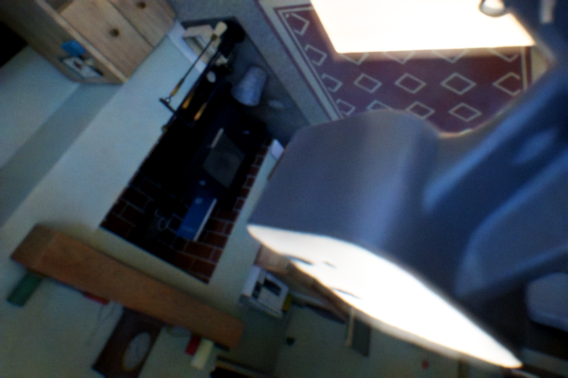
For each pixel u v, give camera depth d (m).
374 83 1.826
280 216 0.070
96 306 1.520
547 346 2.497
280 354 3.096
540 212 0.057
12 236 1.291
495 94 1.609
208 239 2.232
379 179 0.060
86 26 1.482
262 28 1.801
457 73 1.589
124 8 1.629
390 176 0.060
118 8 1.605
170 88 1.904
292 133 2.490
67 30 1.419
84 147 1.518
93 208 1.534
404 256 0.053
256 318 2.888
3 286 1.260
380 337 2.929
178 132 2.094
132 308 1.486
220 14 1.827
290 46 1.825
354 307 2.568
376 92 1.875
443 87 1.684
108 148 1.604
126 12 1.637
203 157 1.973
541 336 2.543
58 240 1.268
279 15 1.683
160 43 1.868
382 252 0.053
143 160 1.750
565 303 2.157
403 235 0.055
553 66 0.059
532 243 0.054
